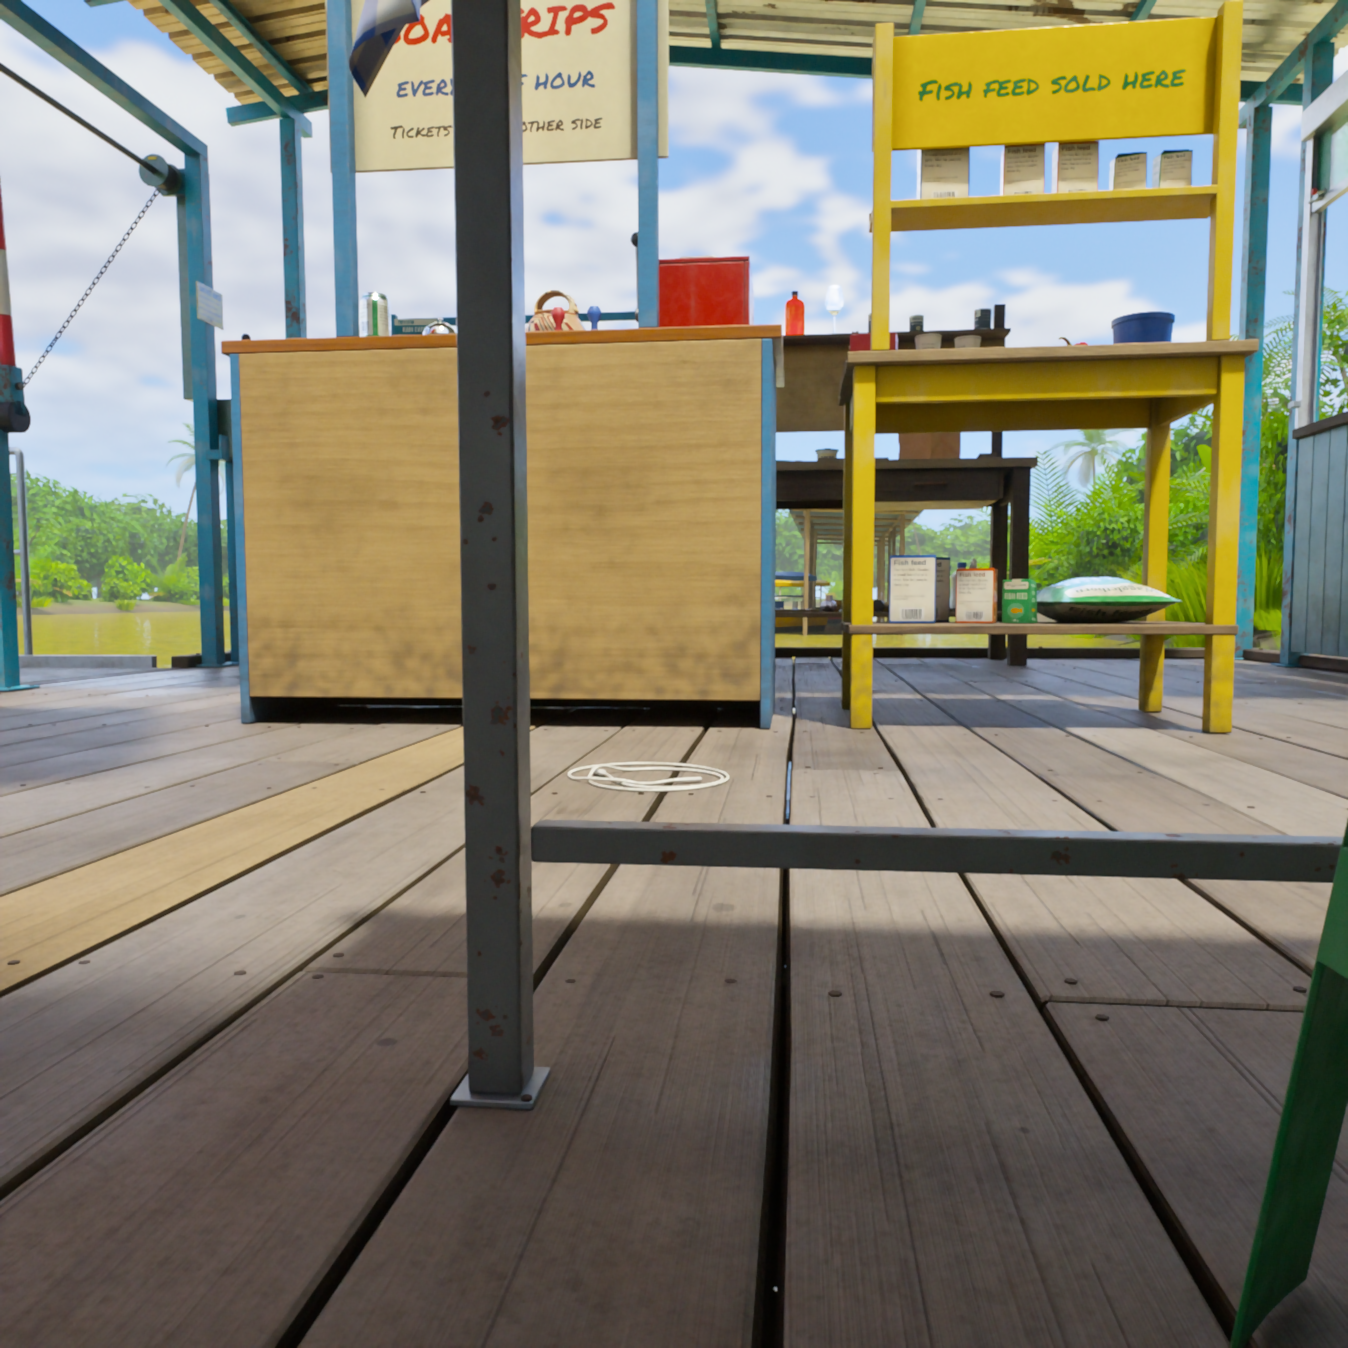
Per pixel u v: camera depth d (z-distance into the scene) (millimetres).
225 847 1207
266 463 2378
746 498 2266
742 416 2255
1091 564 30693
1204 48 2144
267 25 4877
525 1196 495
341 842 1231
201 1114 577
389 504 2353
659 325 2335
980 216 2243
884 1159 530
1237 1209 487
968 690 3297
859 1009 723
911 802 1459
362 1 2328
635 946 852
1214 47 2141
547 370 2294
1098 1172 518
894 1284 433
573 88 2291
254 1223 476
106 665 4533
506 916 579
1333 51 4245
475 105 551
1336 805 1443
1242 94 4906
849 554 2681
